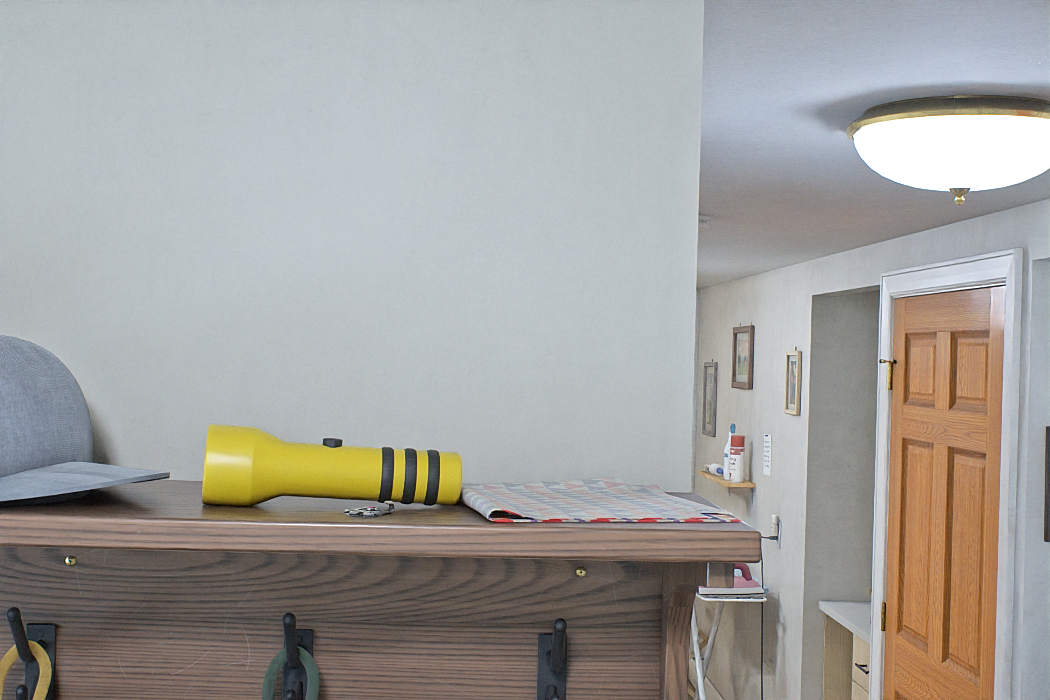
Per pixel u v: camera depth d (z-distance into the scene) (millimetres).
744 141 2518
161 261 1039
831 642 5370
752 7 1558
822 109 2176
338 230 1045
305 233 1044
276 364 1043
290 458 876
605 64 1055
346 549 816
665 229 1057
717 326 7346
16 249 1034
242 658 1021
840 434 5394
